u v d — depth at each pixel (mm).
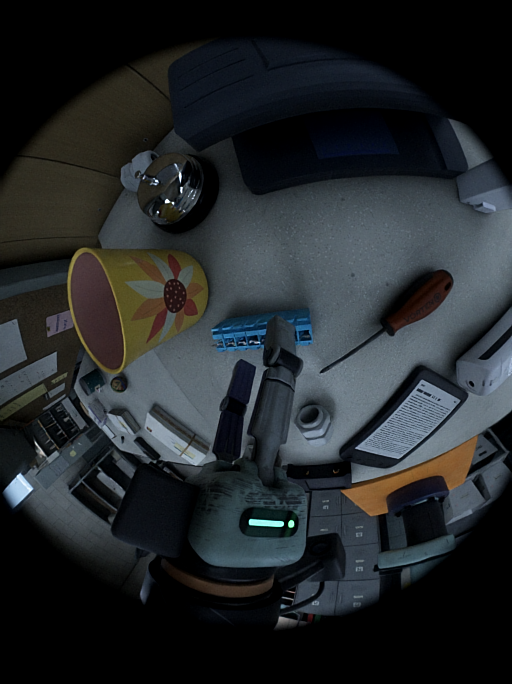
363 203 99
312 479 195
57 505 894
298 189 110
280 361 75
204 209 126
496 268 63
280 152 88
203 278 148
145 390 464
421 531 116
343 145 73
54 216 102
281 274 140
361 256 115
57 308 210
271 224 127
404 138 53
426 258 95
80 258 75
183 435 440
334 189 102
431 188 71
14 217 55
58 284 164
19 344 163
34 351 224
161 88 54
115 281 69
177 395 414
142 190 100
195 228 145
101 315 119
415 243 95
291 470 223
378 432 156
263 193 115
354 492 268
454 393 110
